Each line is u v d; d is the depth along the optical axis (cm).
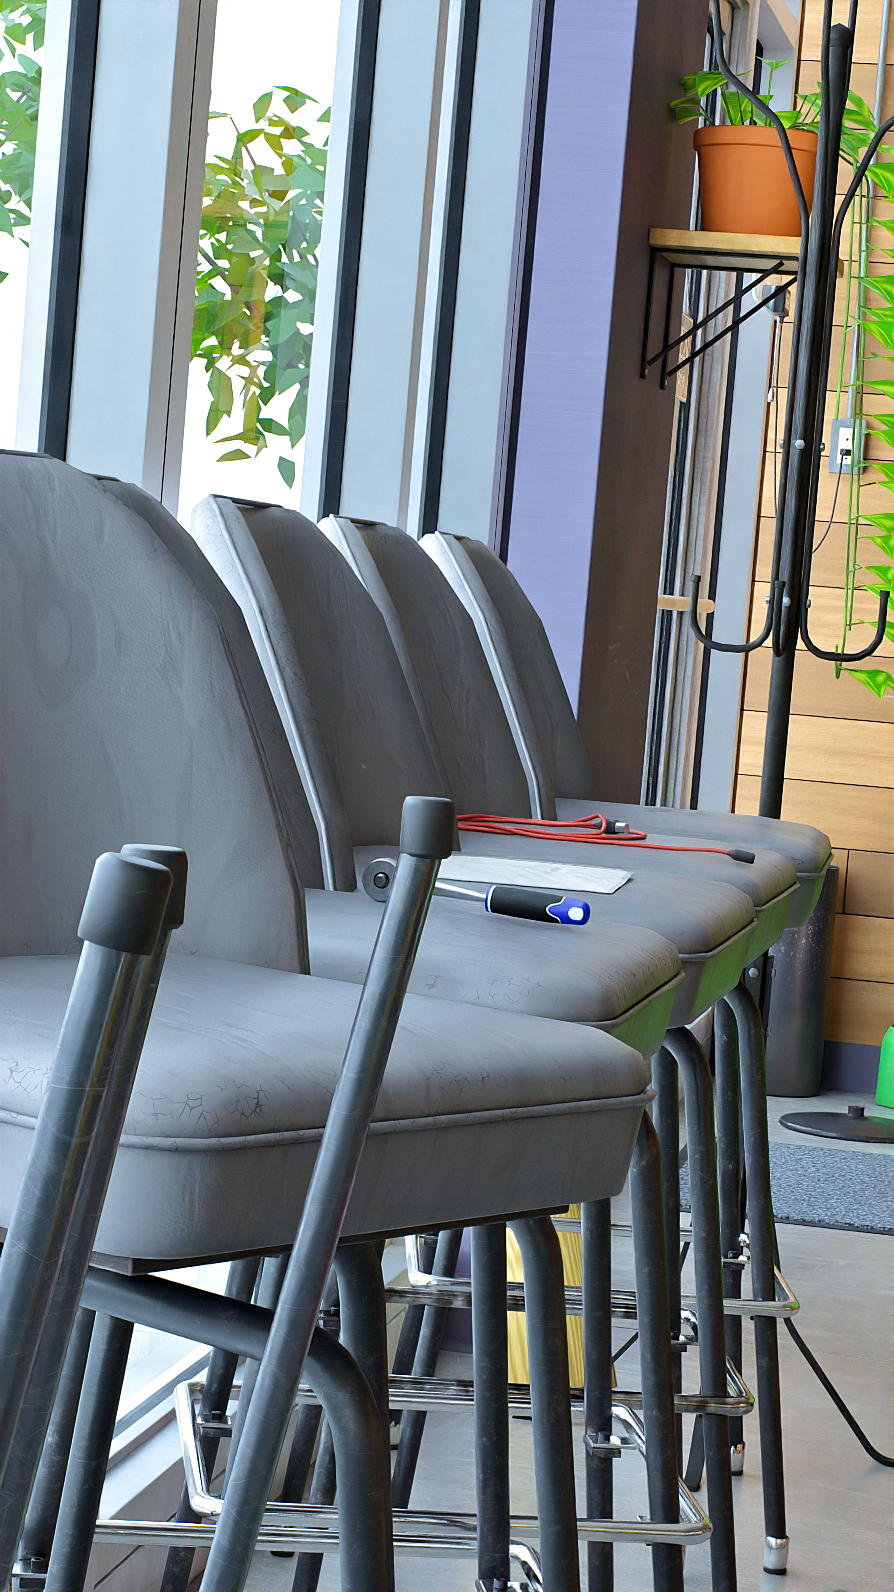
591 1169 183.1
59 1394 251.3
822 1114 686.6
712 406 655.5
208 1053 164.4
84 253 288.5
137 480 288.4
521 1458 400.9
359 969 216.3
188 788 204.3
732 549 734.5
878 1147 662.2
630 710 494.7
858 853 736.3
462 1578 350.2
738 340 732.5
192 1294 181.5
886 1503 394.2
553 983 215.0
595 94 444.7
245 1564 153.7
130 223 287.6
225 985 185.9
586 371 446.4
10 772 200.0
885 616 408.1
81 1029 108.1
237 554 269.7
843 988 738.0
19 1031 167.0
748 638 739.0
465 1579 350.0
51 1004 173.7
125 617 204.7
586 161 445.3
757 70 728.8
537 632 394.4
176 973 189.5
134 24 286.9
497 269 439.5
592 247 445.6
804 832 375.8
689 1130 318.5
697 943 263.3
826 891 720.4
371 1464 172.5
